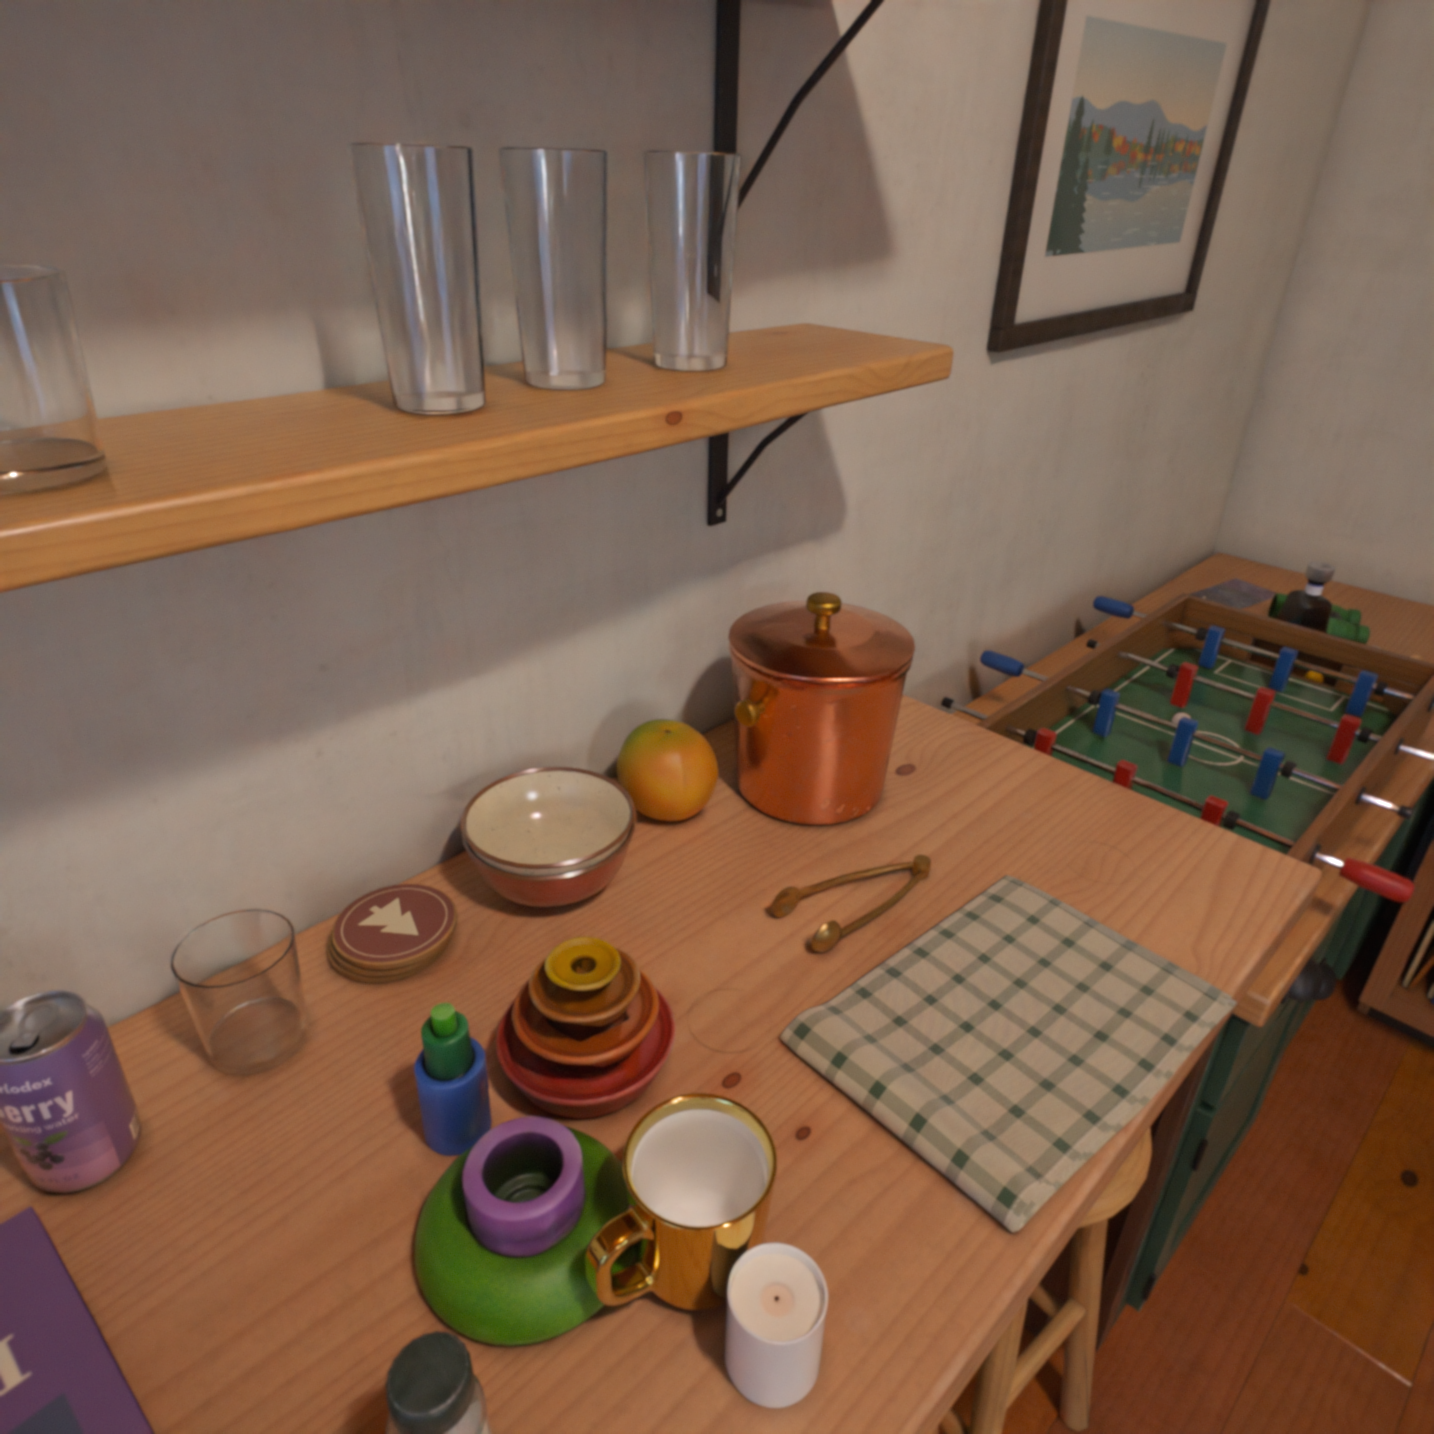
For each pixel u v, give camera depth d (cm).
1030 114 116.9
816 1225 63.1
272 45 61.2
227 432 58.6
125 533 47.1
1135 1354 145.5
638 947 84.5
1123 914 89.7
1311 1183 170.4
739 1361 53.4
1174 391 180.2
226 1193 64.3
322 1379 54.9
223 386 66.0
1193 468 201.4
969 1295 59.5
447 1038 63.4
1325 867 125.8
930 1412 54.5
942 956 83.6
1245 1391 141.7
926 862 92.7
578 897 85.3
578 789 94.6
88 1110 61.5
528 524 87.7
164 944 77.3
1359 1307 152.5
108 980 75.2
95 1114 62.0
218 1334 56.8
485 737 93.0
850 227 103.7
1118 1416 138.4
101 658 66.7
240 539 50.9
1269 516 218.7
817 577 121.9
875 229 106.6
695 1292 56.3
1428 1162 174.7
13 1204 63.5
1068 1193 65.5
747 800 104.1
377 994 79.3
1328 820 114.2
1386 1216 165.6
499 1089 71.6
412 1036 75.7
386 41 65.7
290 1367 55.4
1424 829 210.1
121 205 58.7
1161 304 158.4
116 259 59.4
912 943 85.1
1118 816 103.1
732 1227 53.4
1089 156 129.7
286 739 78.4
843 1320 58.1
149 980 77.5
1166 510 199.1
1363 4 177.4
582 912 88.3
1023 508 154.5
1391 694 147.7
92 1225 62.3
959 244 118.2
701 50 83.1
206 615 70.5
